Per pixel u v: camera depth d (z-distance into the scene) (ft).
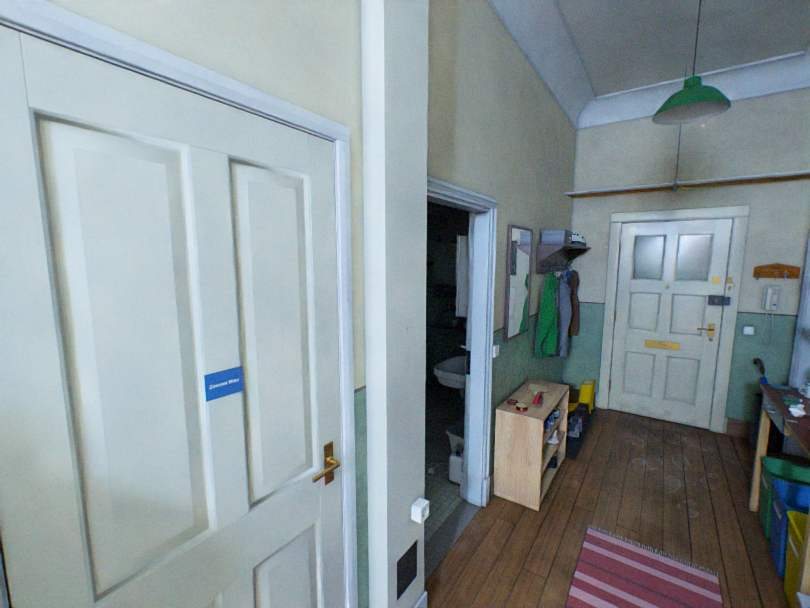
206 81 2.827
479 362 8.076
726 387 11.865
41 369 2.224
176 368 2.864
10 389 2.123
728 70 10.647
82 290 2.369
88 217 2.361
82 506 2.447
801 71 10.194
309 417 4.049
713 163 11.510
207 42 2.859
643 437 11.765
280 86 3.410
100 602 2.563
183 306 2.885
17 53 2.048
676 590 6.313
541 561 6.935
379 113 4.186
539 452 8.153
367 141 4.326
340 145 4.018
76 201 2.310
